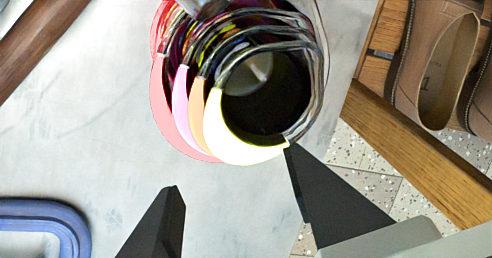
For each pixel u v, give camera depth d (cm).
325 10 39.4
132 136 39.4
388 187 146.6
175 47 35.5
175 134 32.1
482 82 77.5
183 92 29.7
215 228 43.8
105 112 38.3
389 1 73.0
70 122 38.0
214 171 42.0
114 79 37.7
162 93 31.0
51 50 35.9
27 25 32.4
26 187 38.9
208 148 29.5
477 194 47.4
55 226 38.9
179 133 32.1
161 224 15.4
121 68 37.5
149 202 41.6
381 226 11.4
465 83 80.1
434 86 76.0
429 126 74.0
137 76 38.0
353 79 75.1
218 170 42.0
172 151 40.6
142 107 38.9
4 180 38.3
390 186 146.7
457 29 74.5
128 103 38.5
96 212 40.9
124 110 38.6
